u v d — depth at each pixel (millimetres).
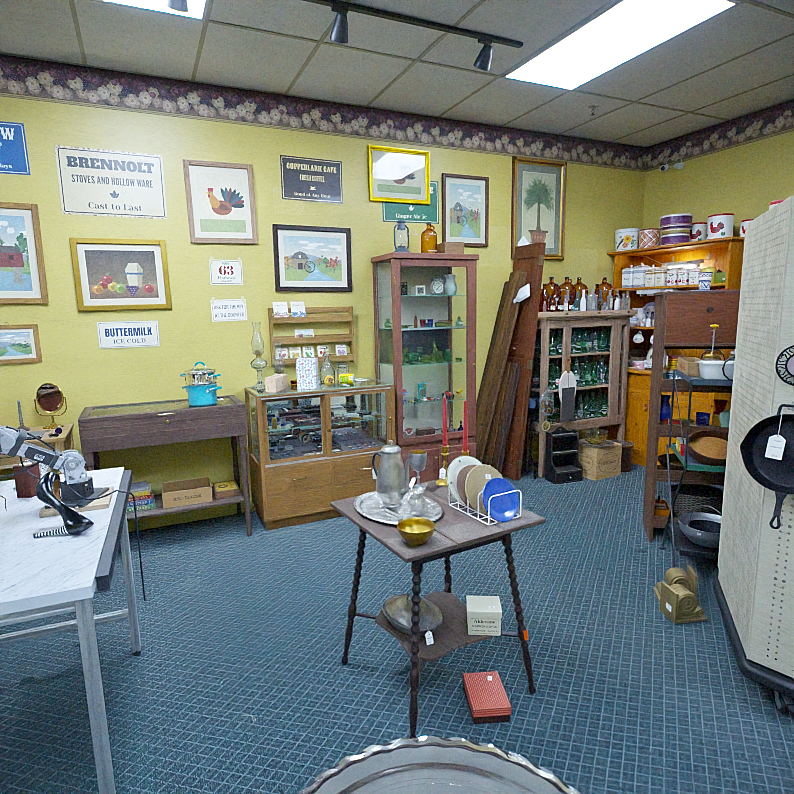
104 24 2818
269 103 3742
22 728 1985
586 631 2499
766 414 1932
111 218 3444
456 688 2144
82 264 3406
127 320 3565
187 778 1757
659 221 5185
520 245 4672
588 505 4063
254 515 4009
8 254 3240
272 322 3900
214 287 3763
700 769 1748
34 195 3259
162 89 3461
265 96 3725
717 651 2336
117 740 1920
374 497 2232
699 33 3050
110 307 3494
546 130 4687
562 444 4681
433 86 3703
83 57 3165
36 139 3225
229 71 3403
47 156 3259
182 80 3501
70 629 2270
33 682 2233
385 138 4126
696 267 4525
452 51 3202
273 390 3613
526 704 2050
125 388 3617
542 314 4475
